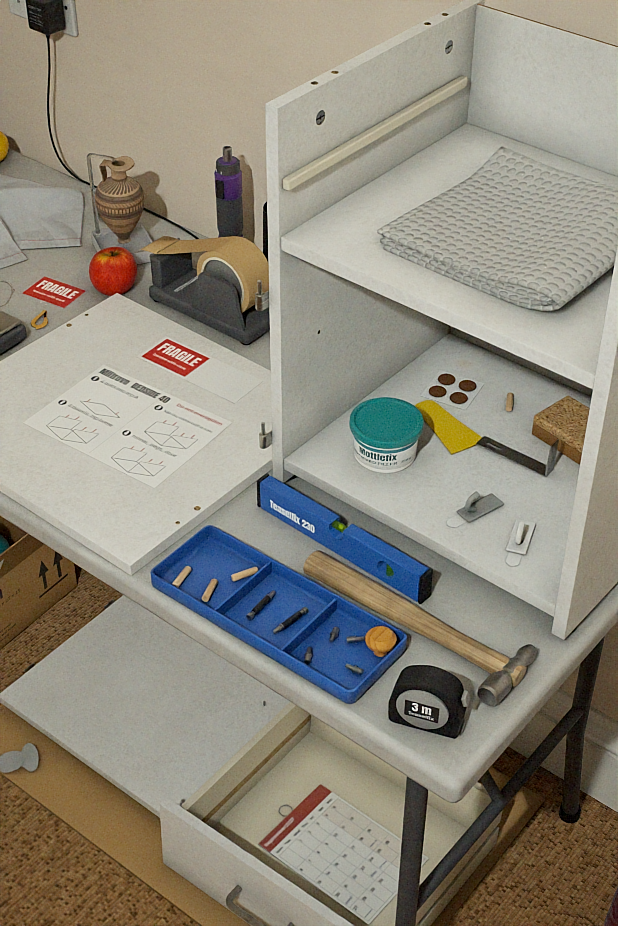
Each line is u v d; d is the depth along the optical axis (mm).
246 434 1663
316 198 1411
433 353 1740
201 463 1621
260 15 1792
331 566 1478
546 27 1452
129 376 1751
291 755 2193
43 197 2083
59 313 1888
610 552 1416
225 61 1877
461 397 1665
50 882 2040
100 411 1695
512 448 1597
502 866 2063
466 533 1487
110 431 1666
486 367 1718
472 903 2015
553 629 1422
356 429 1543
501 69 1517
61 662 2317
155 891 2026
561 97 1484
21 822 2120
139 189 1938
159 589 1478
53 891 2029
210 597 1472
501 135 1560
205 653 2334
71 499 1572
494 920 1994
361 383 1651
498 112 1549
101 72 2056
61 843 2092
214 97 1927
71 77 2108
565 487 1545
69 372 1758
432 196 1453
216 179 1876
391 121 1445
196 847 1963
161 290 1893
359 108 1403
